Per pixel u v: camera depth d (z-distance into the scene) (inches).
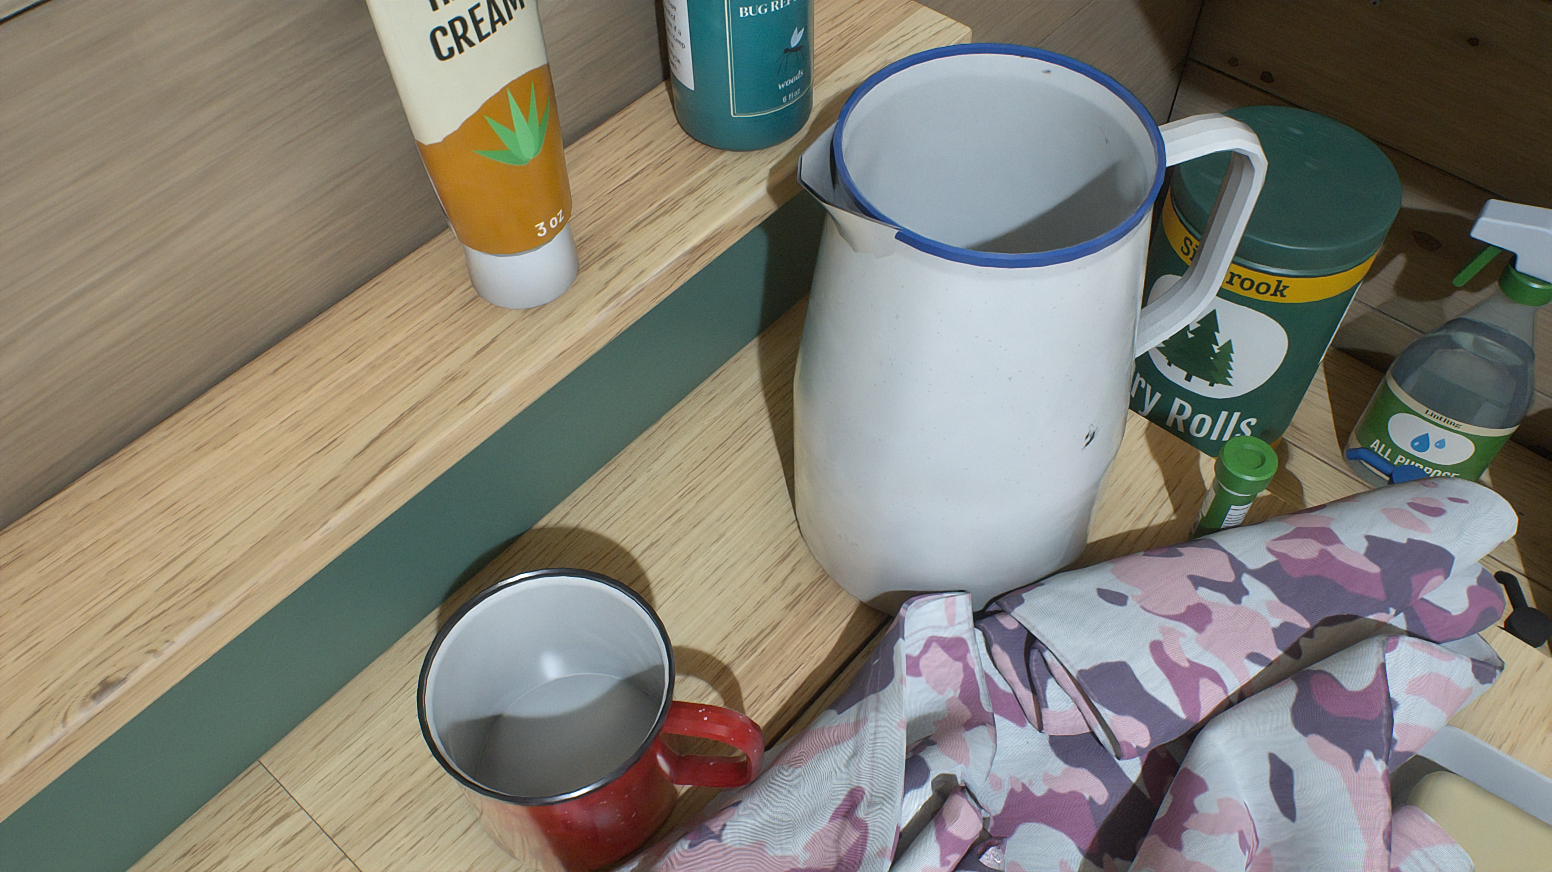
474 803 16.44
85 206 12.96
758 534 21.19
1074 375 15.75
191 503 14.28
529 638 18.29
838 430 17.43
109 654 13.13
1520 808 17.71
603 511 21.52
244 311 15.28
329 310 16.10
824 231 16.37
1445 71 32.25
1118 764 17.81
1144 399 35.72
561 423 20.24
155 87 12.85
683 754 17.96
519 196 14.62
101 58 12.26
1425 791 17.08
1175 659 17.54
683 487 21.80
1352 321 39.13
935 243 14.17
